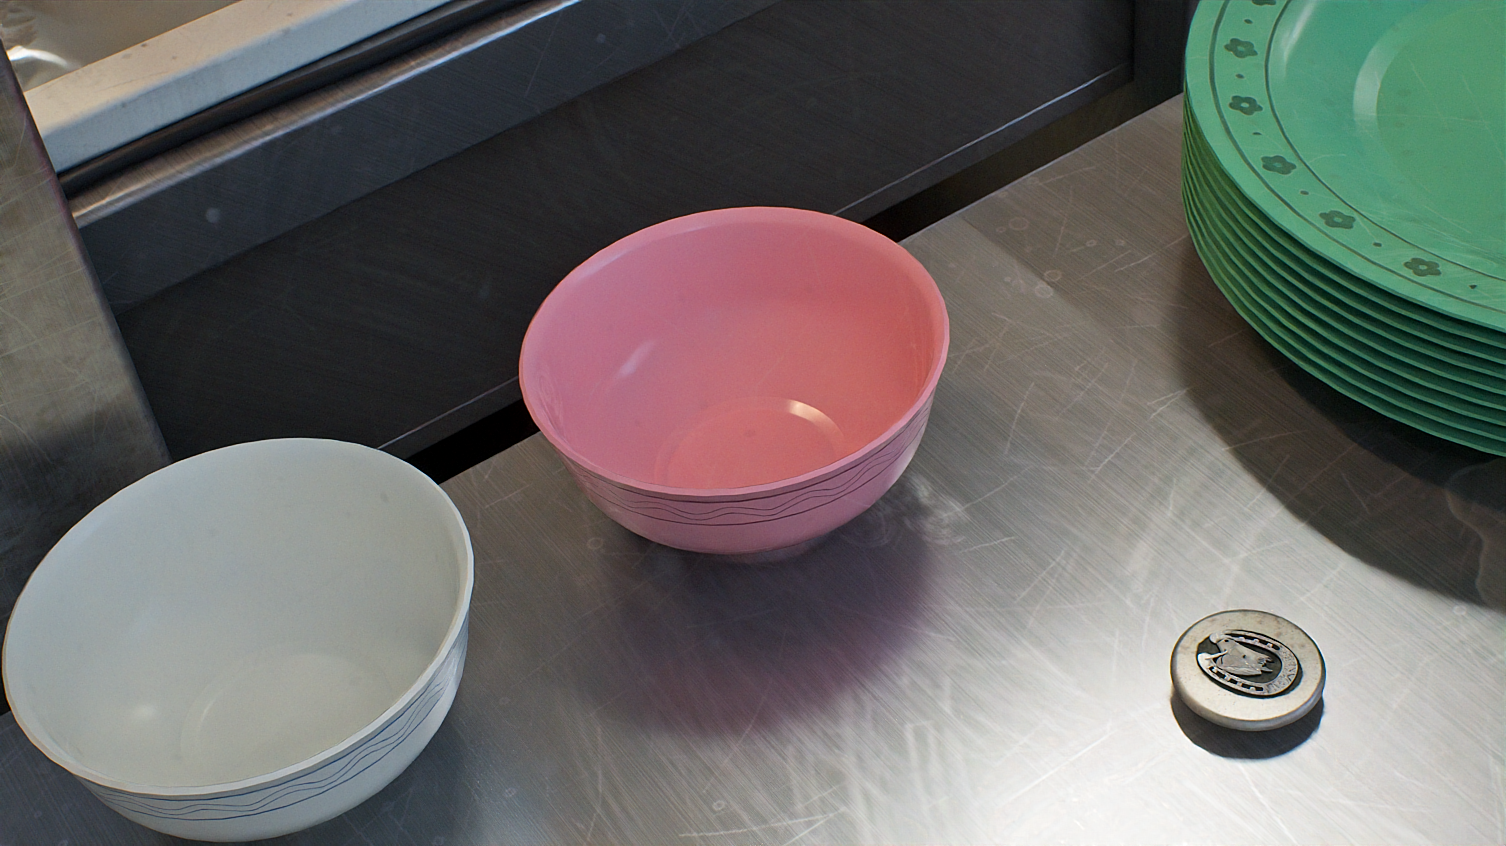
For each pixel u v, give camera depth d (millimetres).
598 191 848
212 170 677
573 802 545
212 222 687
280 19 696
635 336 628
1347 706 542
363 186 713
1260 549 582
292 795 501
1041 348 648
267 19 697
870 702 558
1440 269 564
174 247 684
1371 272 561
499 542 613
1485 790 520
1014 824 527
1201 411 622
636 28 743
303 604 583
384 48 699
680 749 554
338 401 830
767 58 862
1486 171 615
